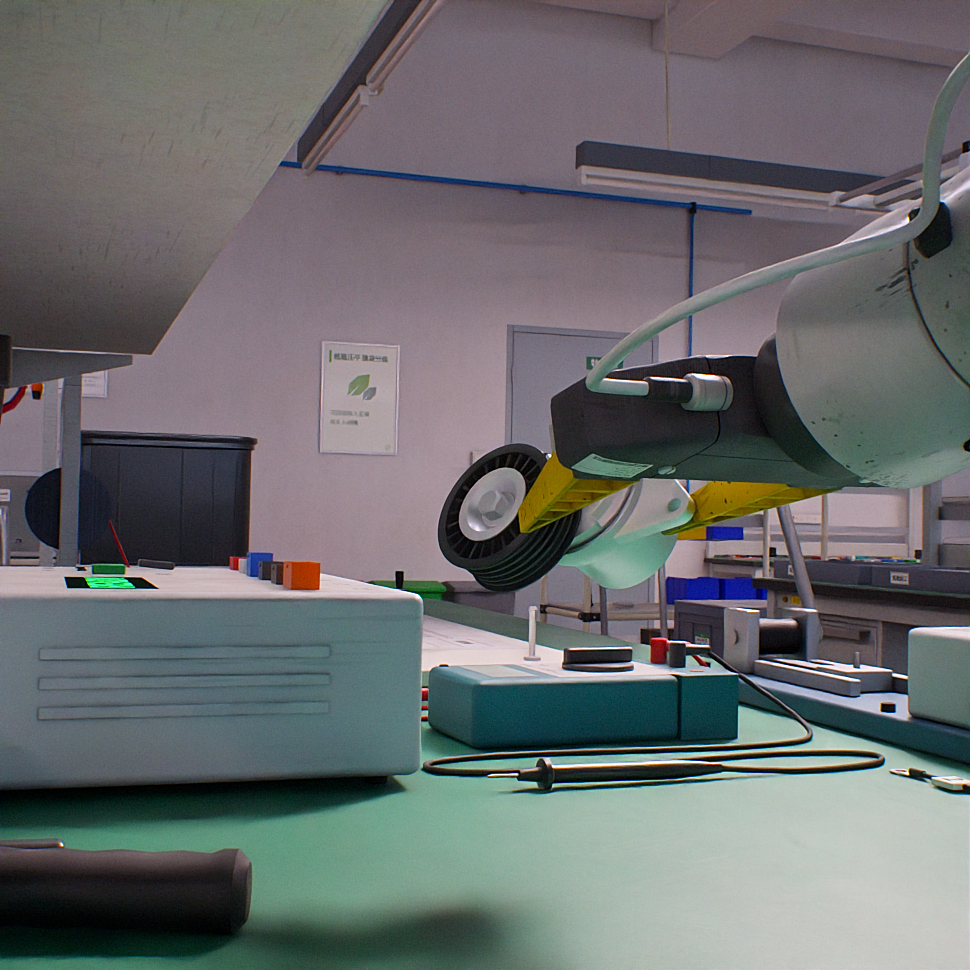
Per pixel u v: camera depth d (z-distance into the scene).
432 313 7.584
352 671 0.669
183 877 0.427
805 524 8.318
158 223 1.183
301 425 7.332
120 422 7.027
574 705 0.817
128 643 0.635
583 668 0.852
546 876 0.513
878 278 0.346
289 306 7.326
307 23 0.697
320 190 7.396
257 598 0.656
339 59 0.752
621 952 0.423
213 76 0.784
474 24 7.706
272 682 0.654
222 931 0.428
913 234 0.324
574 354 7.853
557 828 0.595
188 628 0.644
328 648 0.663
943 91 0.307
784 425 0.398
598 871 0.522
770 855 0.552
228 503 3.881
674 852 0.554
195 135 0.907
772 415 0.400
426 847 0.555
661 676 0.843
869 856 0.553
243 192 1.065
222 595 0.652
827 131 8.439
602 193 7.935
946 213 0.324
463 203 7.658
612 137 7.965
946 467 0.367
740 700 1.027
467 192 7.668
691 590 5.541
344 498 7.398
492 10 7.743
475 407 7.652
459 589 7.123
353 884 0.496
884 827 0.607
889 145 8.584
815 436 0.375
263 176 1.013
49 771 0.622
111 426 7.012
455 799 0.653
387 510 7.474
